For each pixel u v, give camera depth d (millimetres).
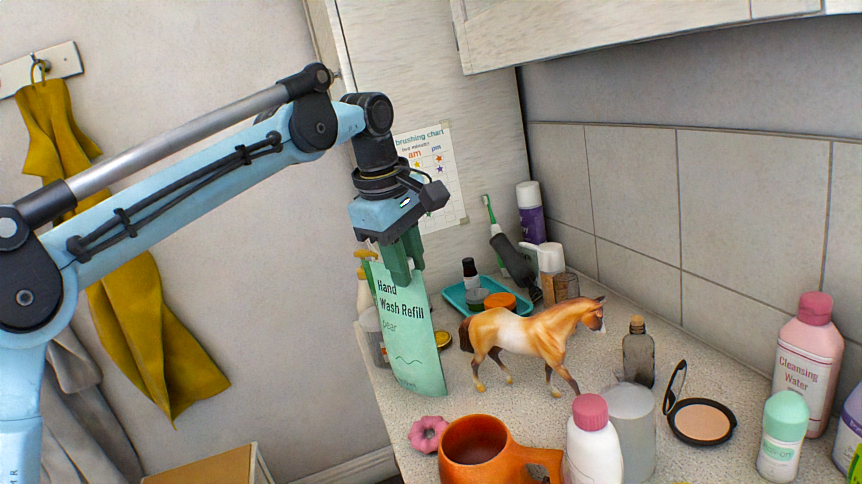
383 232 511
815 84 391
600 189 771
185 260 1218
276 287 1316
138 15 1032
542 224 940
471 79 883
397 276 584
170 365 1222
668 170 609
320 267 1342
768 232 484
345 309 1400
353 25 792
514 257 876
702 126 541
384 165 500
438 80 864
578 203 849
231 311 1293
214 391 1260
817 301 399
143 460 1318
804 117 413
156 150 276
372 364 766
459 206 943
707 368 578
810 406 420
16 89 965
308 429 1467
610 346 673
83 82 1030
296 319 1360
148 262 1098
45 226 1080
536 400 600
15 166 1022
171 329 1178
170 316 1179
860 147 360
